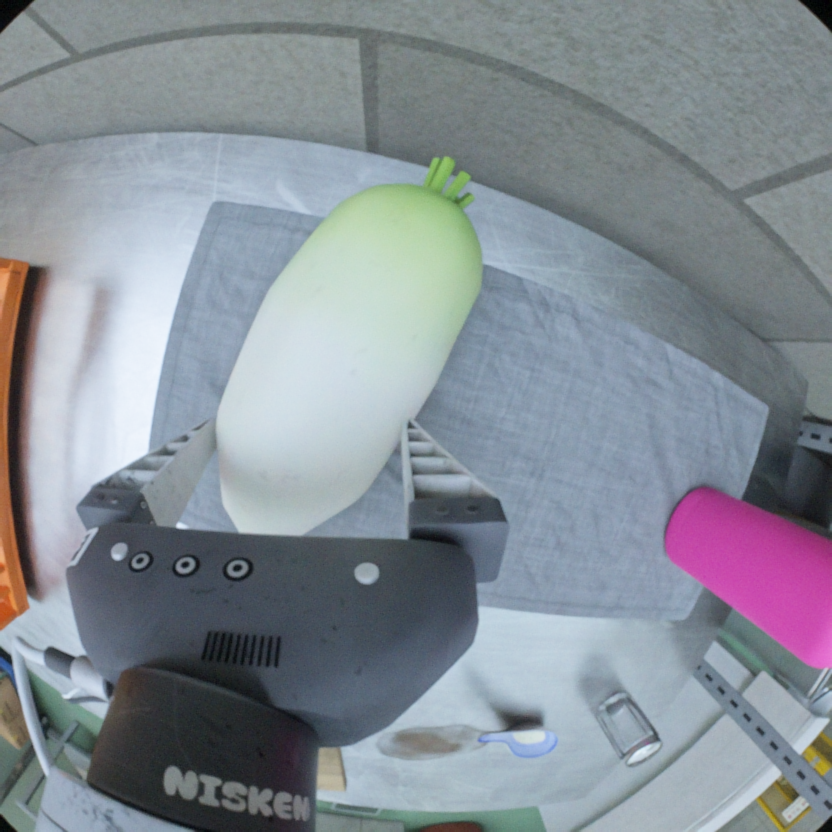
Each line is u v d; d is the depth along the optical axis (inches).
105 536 3.52
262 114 7.67
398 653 2.83
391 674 2.69
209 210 8.30
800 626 4.60
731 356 10.07
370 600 3.23
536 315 9.39
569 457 10.01
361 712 2.48
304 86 6.32
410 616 3.14
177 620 2.73
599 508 10.32
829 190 3.08
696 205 6.35
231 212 8.38
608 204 8.24
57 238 7.79
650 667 11.82
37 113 5.25
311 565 3.54
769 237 5.67
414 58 5.00
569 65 4.12
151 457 5.45
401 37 4.43
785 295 7.35
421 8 3.60
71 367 8.54
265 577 3.34
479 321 9.31
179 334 8.75
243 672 2.42
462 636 3.30
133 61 4.46
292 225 8.59
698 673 18.00
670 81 3.41
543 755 12.21
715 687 15.97
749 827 35.09
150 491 4.68
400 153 9.04
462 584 3.61
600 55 3.59
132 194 7.95
